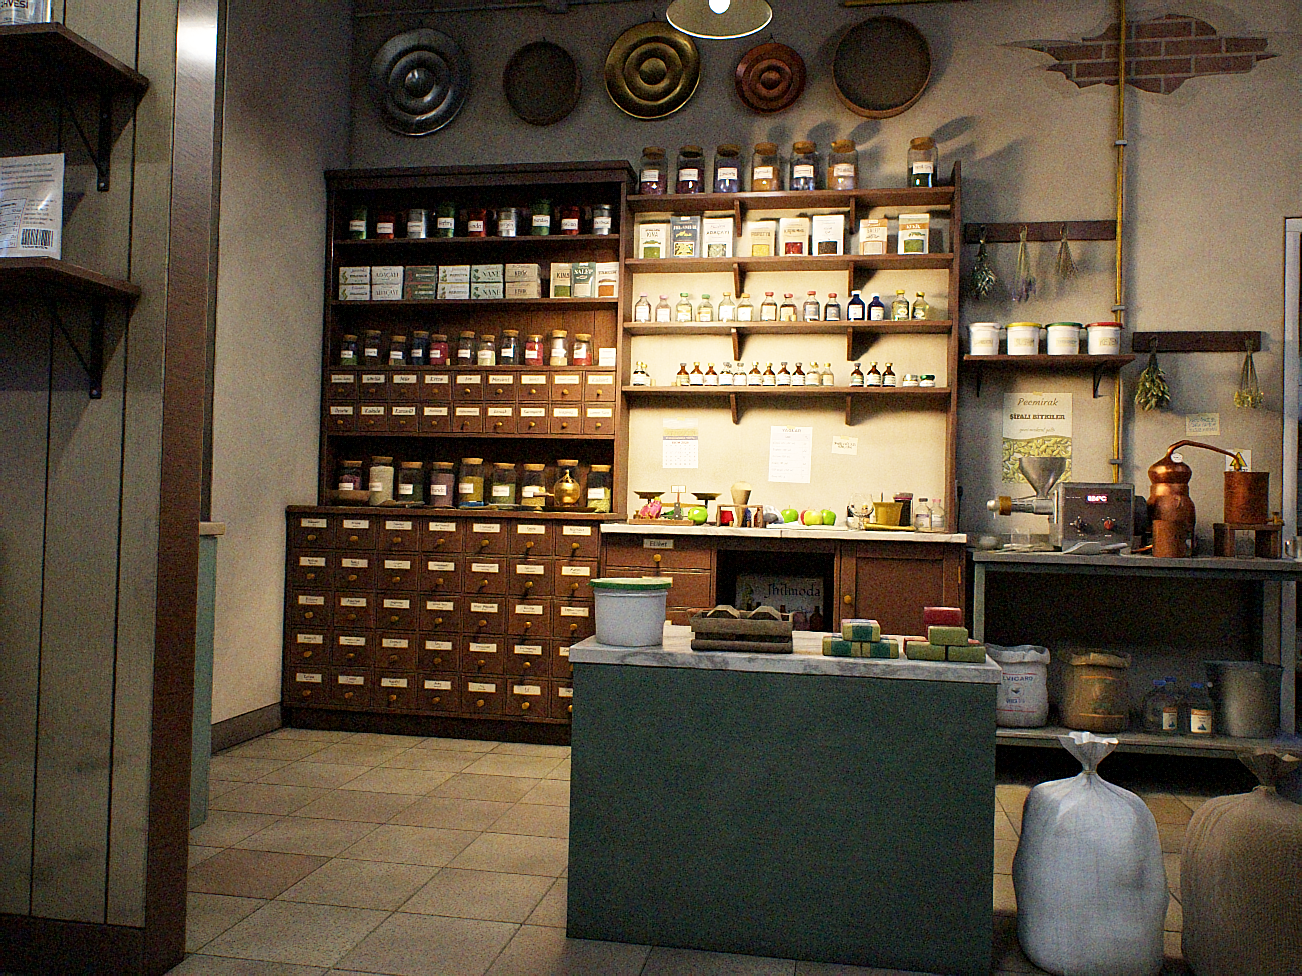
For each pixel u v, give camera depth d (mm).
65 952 1990
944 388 4045
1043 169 4180
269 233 4065
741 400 4365
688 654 2213
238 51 3833
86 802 1992
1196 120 4086
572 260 4489
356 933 2237
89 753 1993
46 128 2045
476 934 2247
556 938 2238
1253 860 2002
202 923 2269
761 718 2183
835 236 4214
